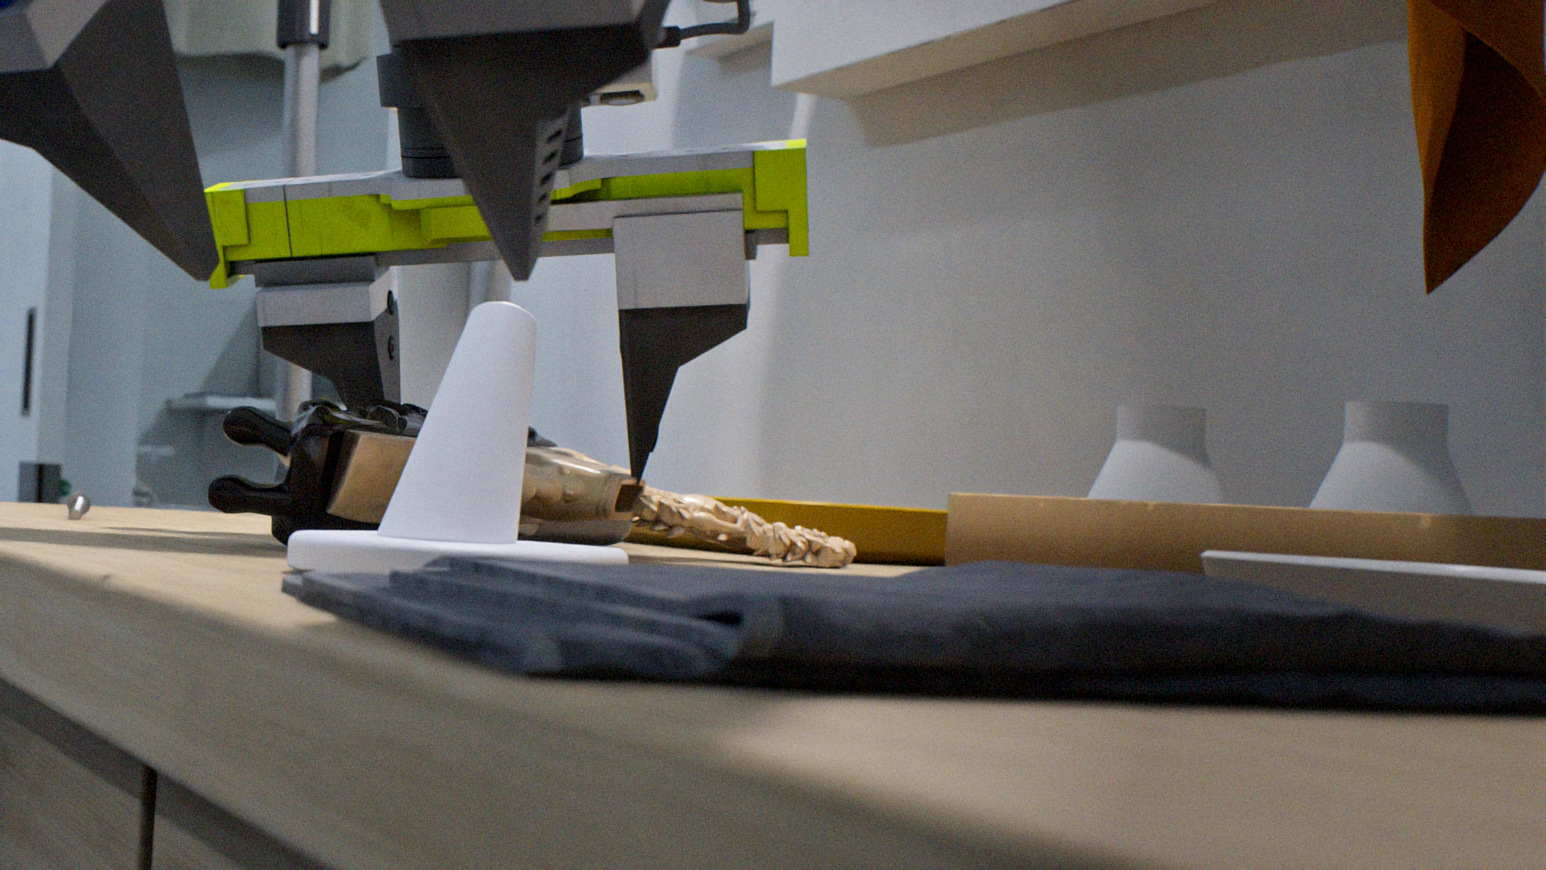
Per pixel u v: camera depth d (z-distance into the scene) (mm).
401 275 1250
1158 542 520
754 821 141
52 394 2277
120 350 2420
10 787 478
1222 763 146
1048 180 749
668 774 153
